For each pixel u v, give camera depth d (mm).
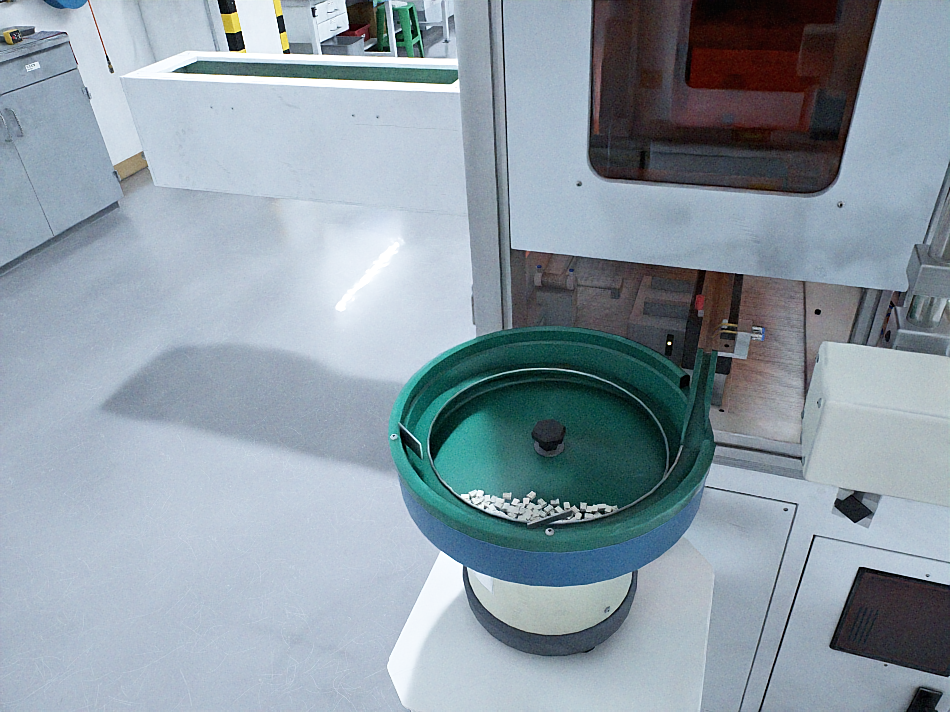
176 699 1662
